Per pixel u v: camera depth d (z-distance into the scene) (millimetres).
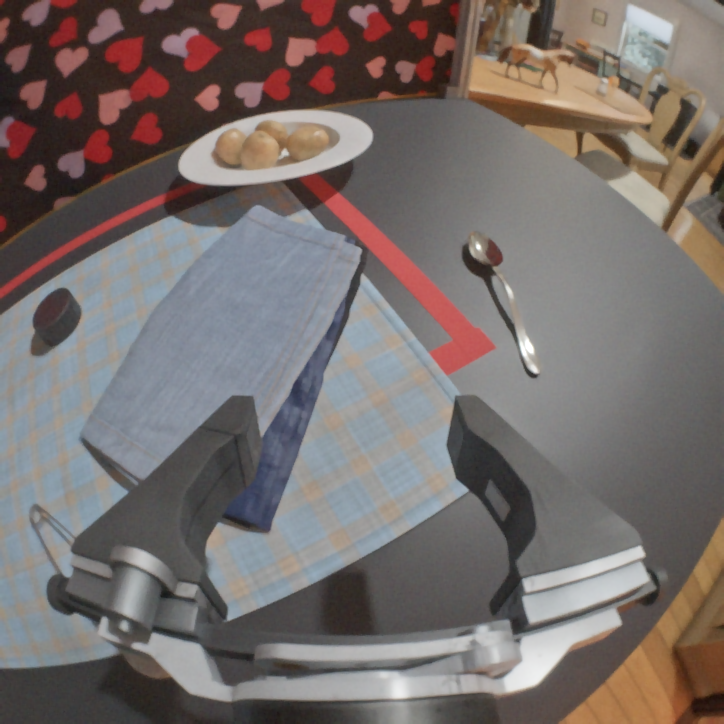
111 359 256
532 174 434
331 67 473
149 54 310
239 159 385
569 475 220
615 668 140
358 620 174
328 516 204
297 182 390
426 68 544
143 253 323
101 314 281
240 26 346
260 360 242
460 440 132
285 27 379
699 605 663
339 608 178
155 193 391
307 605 178
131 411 218
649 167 1417
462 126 510
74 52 231
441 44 506
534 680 55
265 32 372
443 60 540
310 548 194
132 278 304
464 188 395
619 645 150
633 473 218
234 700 50
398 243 334
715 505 195
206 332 254
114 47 267
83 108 311
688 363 274
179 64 350
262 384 233
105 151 386
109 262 318
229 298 271
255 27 358
